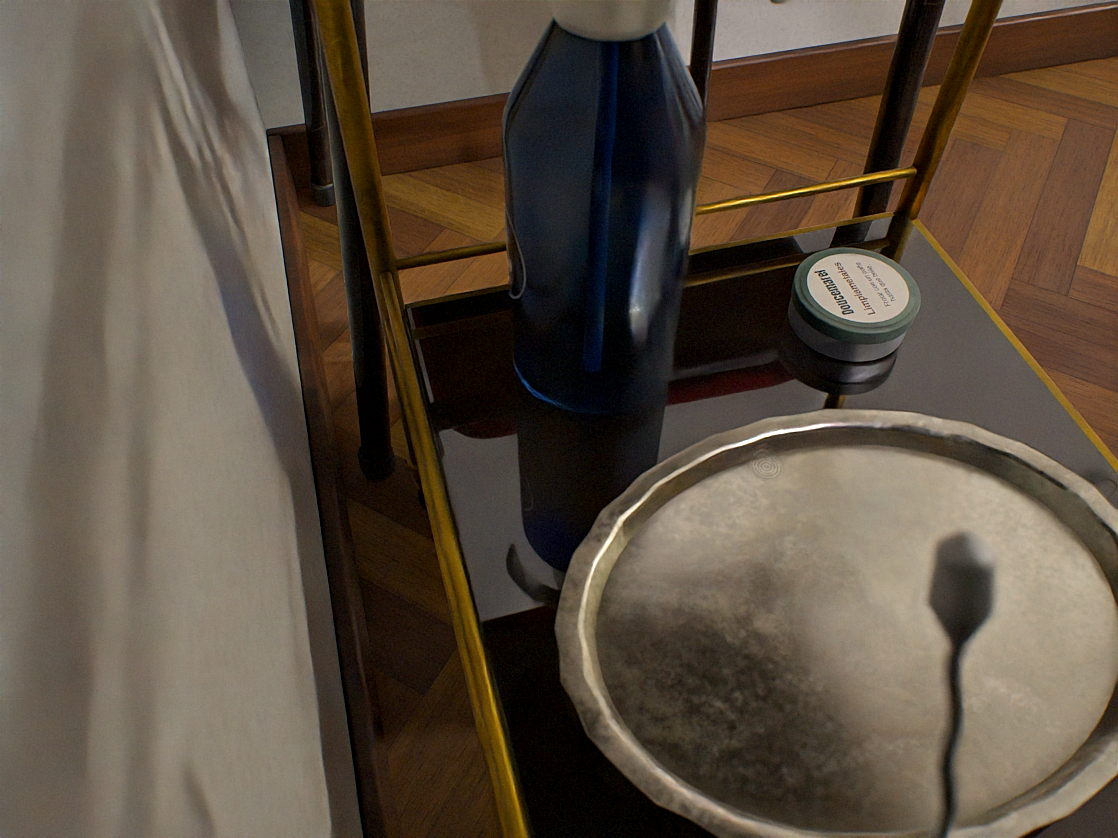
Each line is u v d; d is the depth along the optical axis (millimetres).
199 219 424
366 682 580
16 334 180
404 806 599
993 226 976
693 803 358
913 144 1069
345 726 549
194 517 291
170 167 380
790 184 1020
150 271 304
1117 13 1138
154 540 242
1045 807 358
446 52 947
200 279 393
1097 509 446
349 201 532
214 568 303
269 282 667
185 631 253
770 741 386
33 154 213
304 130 954
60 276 213
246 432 425
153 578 234
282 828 319
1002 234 968
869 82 1113
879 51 1081
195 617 266
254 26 872
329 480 672
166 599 241
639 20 338
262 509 422
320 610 550
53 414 190
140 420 254
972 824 356
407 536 729
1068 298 906
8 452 165
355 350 638
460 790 606
